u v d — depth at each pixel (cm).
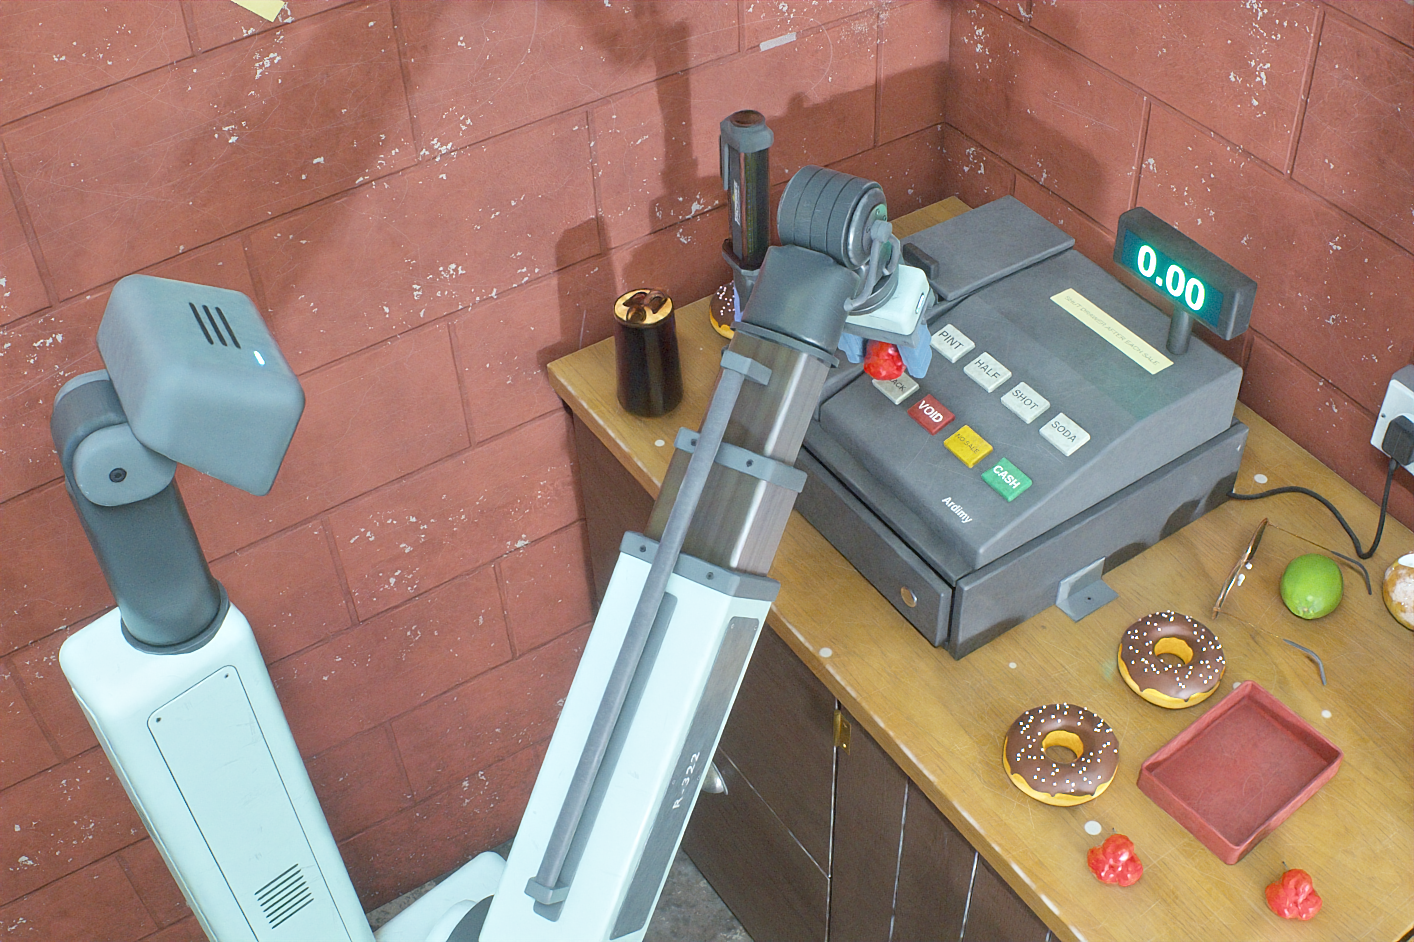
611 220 177.8
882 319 118.9
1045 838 130.6
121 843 191.4
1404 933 121.1
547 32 157.5
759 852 195.9
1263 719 138.1
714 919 228.1
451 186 162.4
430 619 200.0
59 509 157.2
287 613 185.0
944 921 153.0
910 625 149.2
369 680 200.2
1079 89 173.8
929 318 155.6
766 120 181.9
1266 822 126.9
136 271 146.6
